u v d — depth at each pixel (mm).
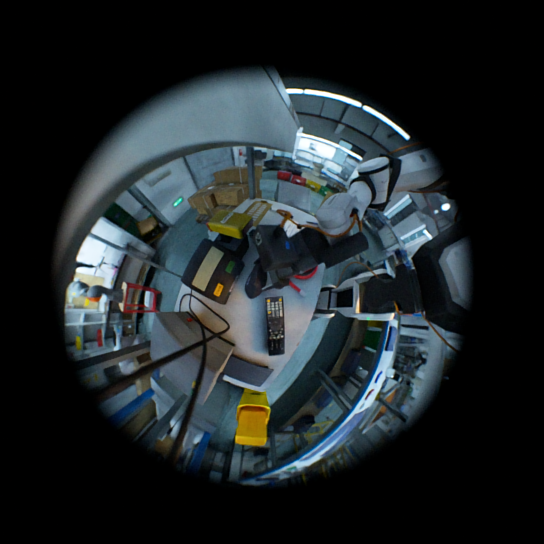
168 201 923
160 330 104
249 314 289
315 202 1774
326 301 404
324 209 108
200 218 1304
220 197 867
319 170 1343
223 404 289
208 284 242
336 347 858
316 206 1699
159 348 87
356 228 1671
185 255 1228
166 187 638
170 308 973
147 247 958
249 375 194
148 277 1091
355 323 758
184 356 96
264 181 2105
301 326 279
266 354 250
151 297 799
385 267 401
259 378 190
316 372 741
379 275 129
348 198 66
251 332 273
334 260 116
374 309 125
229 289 281
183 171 676
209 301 295
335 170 1610
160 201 733
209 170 1189
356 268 1088
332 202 95
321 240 133
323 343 905
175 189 871
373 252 1465
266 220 395
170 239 1363
